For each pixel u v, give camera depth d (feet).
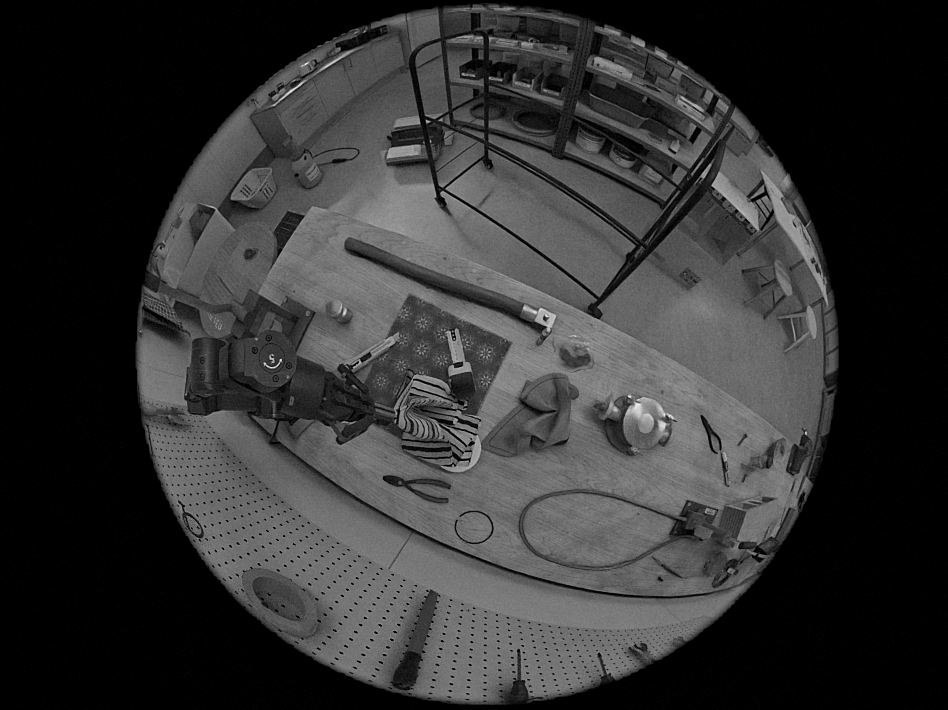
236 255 3.336
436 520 2.423
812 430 5.211
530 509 2.445
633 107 4.769
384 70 6.704
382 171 6.527
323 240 2.906
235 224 6.414
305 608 0.698
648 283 5.989
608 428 2.533
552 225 6.206
